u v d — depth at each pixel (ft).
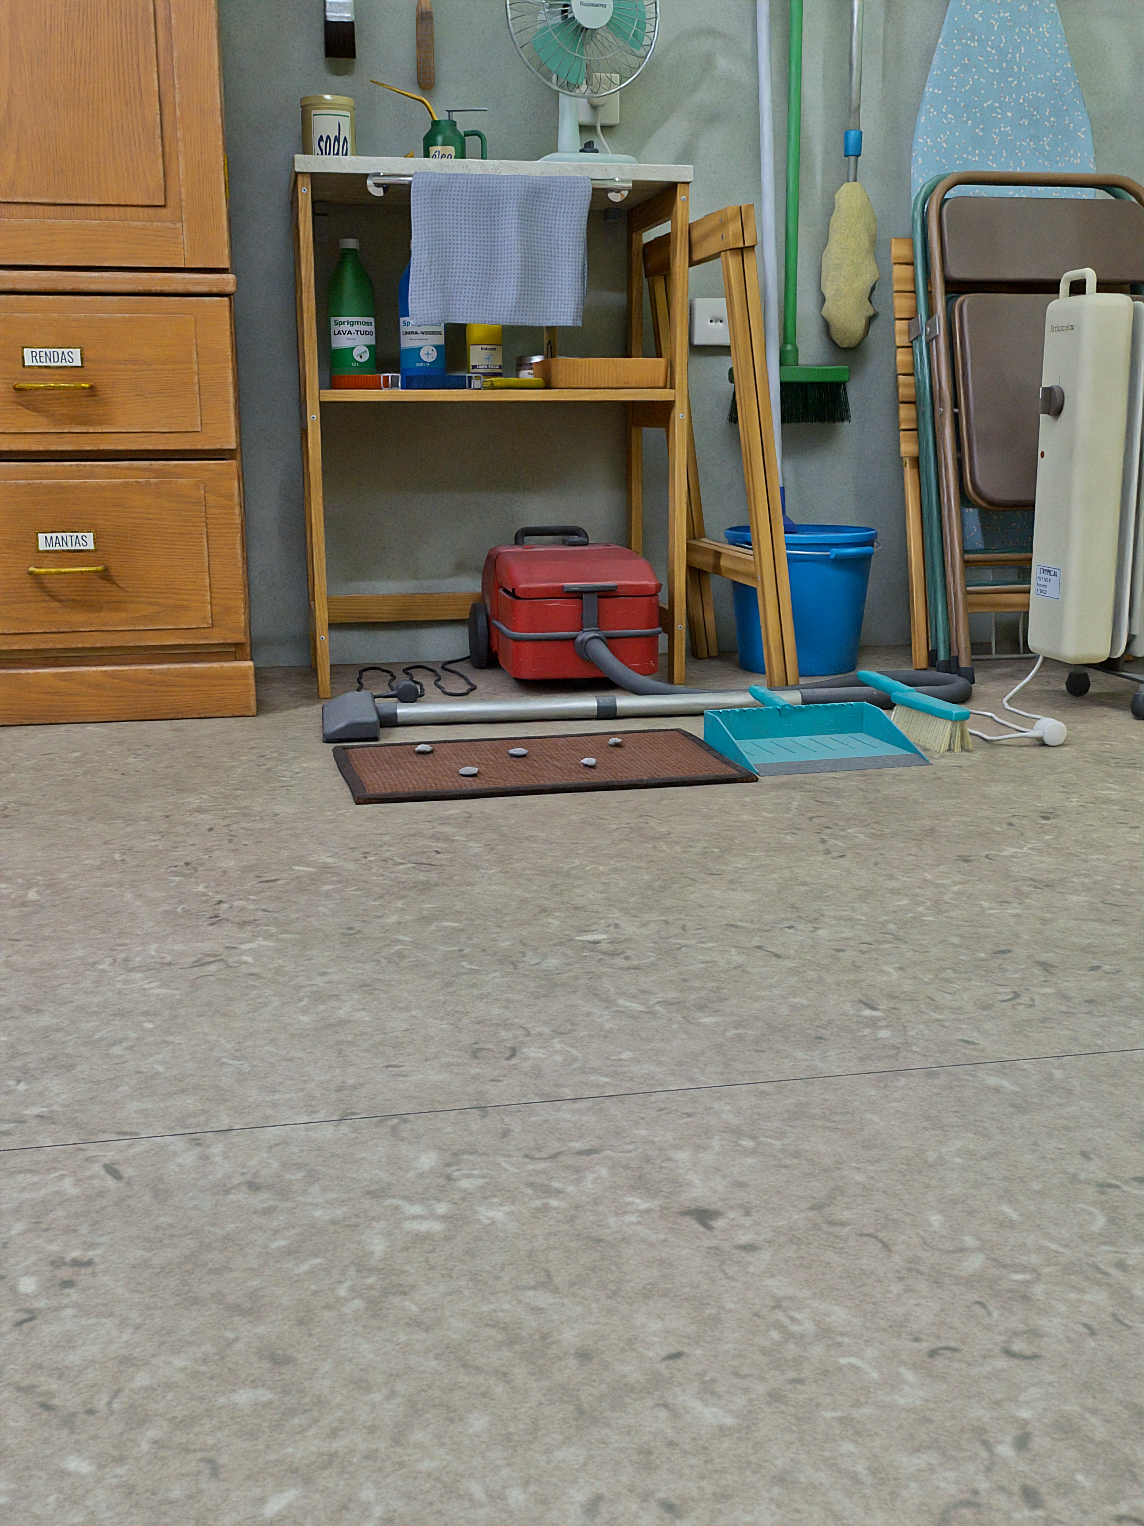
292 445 9.483
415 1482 2.288
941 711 7.183
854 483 10.222
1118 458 7.733
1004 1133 3.384
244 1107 3.526
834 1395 2.485
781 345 9.944
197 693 8.010
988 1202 3.089
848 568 9.137
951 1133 3.384
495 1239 2.957
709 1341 2.630
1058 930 4.707
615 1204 3.086
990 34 9.513
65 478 7.683
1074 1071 3.700
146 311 7.602
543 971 4.377
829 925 4.760
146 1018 4.050
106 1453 2.356
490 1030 3.959
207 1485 2.284
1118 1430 2.399
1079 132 9.667
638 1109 3.506
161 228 7.541
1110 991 4.210
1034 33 9.566
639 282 9.523
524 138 9.388
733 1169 3.227
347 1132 3.400
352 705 7.738
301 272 8.140
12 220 7.408
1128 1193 3.123
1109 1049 3.827
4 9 7.229
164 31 7.391
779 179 9.732
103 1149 3.328
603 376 8.607
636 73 8.878
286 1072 3.712
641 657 8.701
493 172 8.193
